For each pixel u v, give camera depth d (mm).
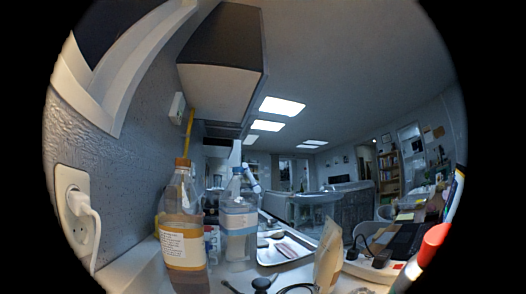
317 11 667
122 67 157
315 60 1232
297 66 1358
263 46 481
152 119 287
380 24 497
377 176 4359
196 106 642
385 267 70
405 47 521
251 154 5224
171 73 349
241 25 511
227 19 510
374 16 457
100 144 103
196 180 1053
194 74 426
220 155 1879
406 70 815
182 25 291
